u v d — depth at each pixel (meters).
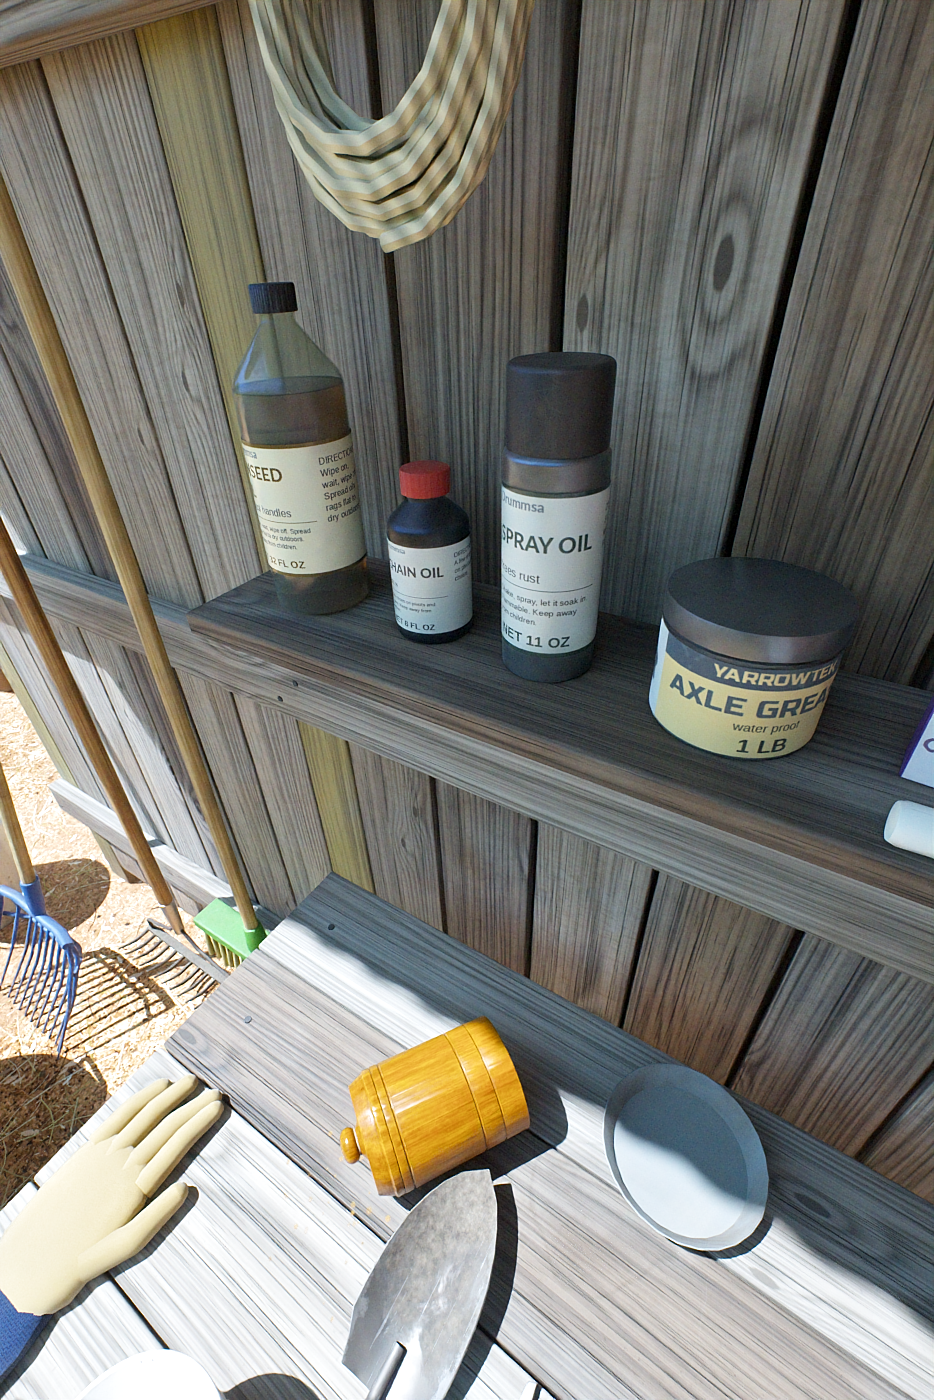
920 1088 0.621
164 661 0.794
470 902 0.882
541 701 0.426
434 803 0.816
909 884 0.308
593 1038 0.662
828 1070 0.663
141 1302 0.511
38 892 1.477
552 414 0.342
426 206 0.342
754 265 0.357
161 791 1.338
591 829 0.614
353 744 0.837
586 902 0.740
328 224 0.483
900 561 0.392
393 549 0.457
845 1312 0.491
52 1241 0.525
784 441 0.393
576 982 0.840
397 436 0.549
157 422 0.717
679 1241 0.507
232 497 0.713
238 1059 0.658
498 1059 0.554
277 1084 0.637
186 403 0.674
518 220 0.410
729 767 0.367
